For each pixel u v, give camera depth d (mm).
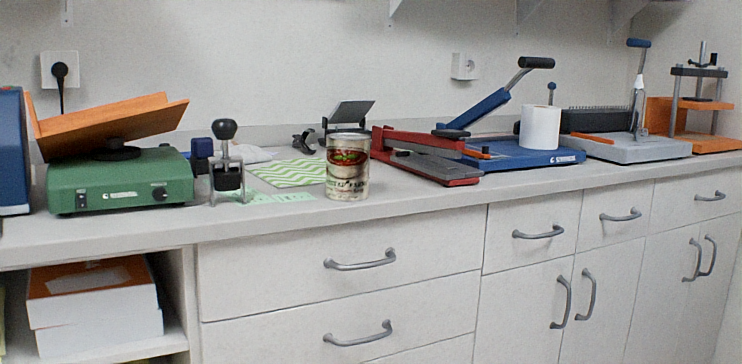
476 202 1156
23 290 1124
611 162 1479
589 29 2045
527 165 1335
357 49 1617
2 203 869
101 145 1038
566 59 2019
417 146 1289
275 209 984
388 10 1629
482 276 1243
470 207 1178
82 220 888
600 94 2150
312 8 1525
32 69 1231
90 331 915
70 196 881
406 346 1183
